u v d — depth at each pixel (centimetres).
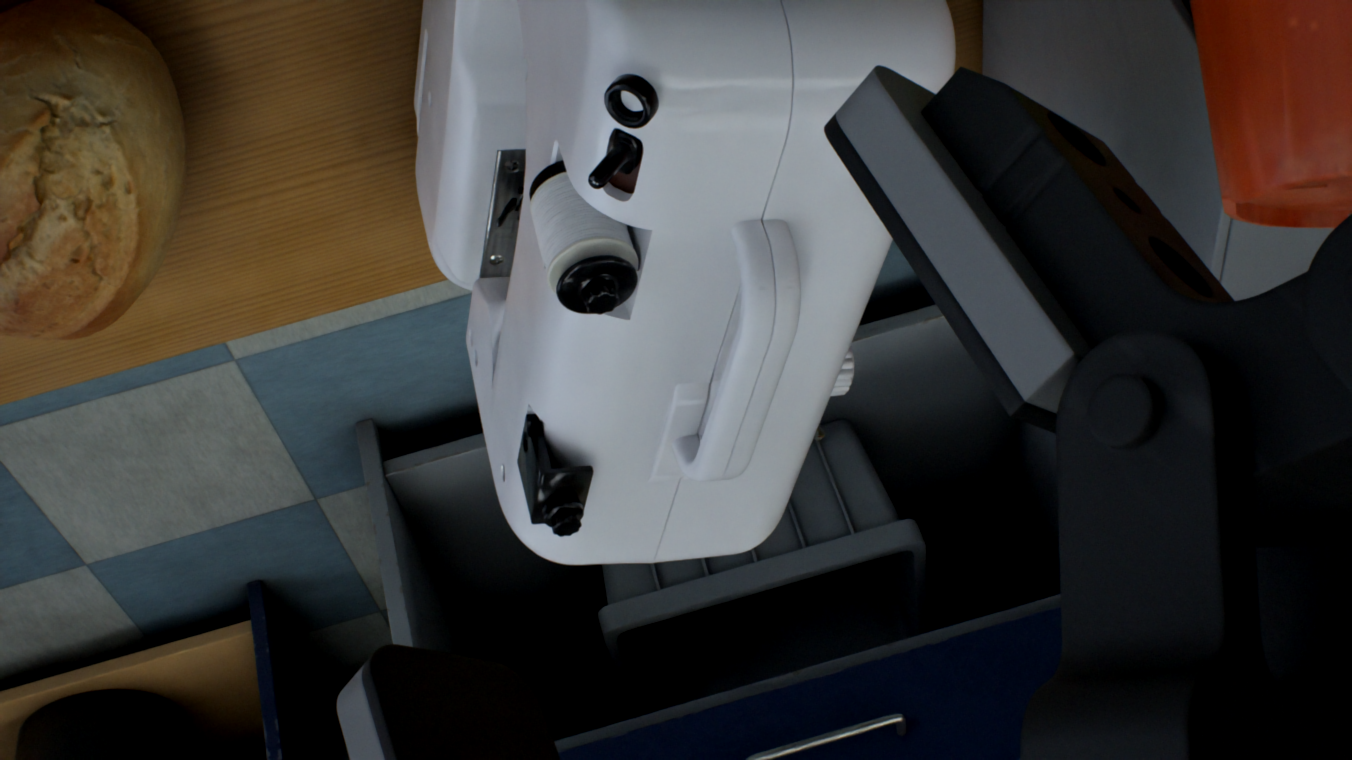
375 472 207.3
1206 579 11.0
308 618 243.6
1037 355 12.5
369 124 71.8
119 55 61.6
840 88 44.6
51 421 198.4
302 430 210.7
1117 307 12.6
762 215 47.0
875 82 14.4
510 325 55.5
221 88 68.4
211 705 242.0
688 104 43.5
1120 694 10.8
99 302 65.1
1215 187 53.9
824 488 215.4
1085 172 13.4
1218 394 11.4
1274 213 48.8
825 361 52.9
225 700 241.8
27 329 66.1
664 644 235.1
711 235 47.1
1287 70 42.6
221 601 235.1
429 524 218.4
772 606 236.1
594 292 46.6
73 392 195.5
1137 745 10.6
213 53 67.0
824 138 45.2
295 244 76.1
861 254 49.3
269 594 235.9
